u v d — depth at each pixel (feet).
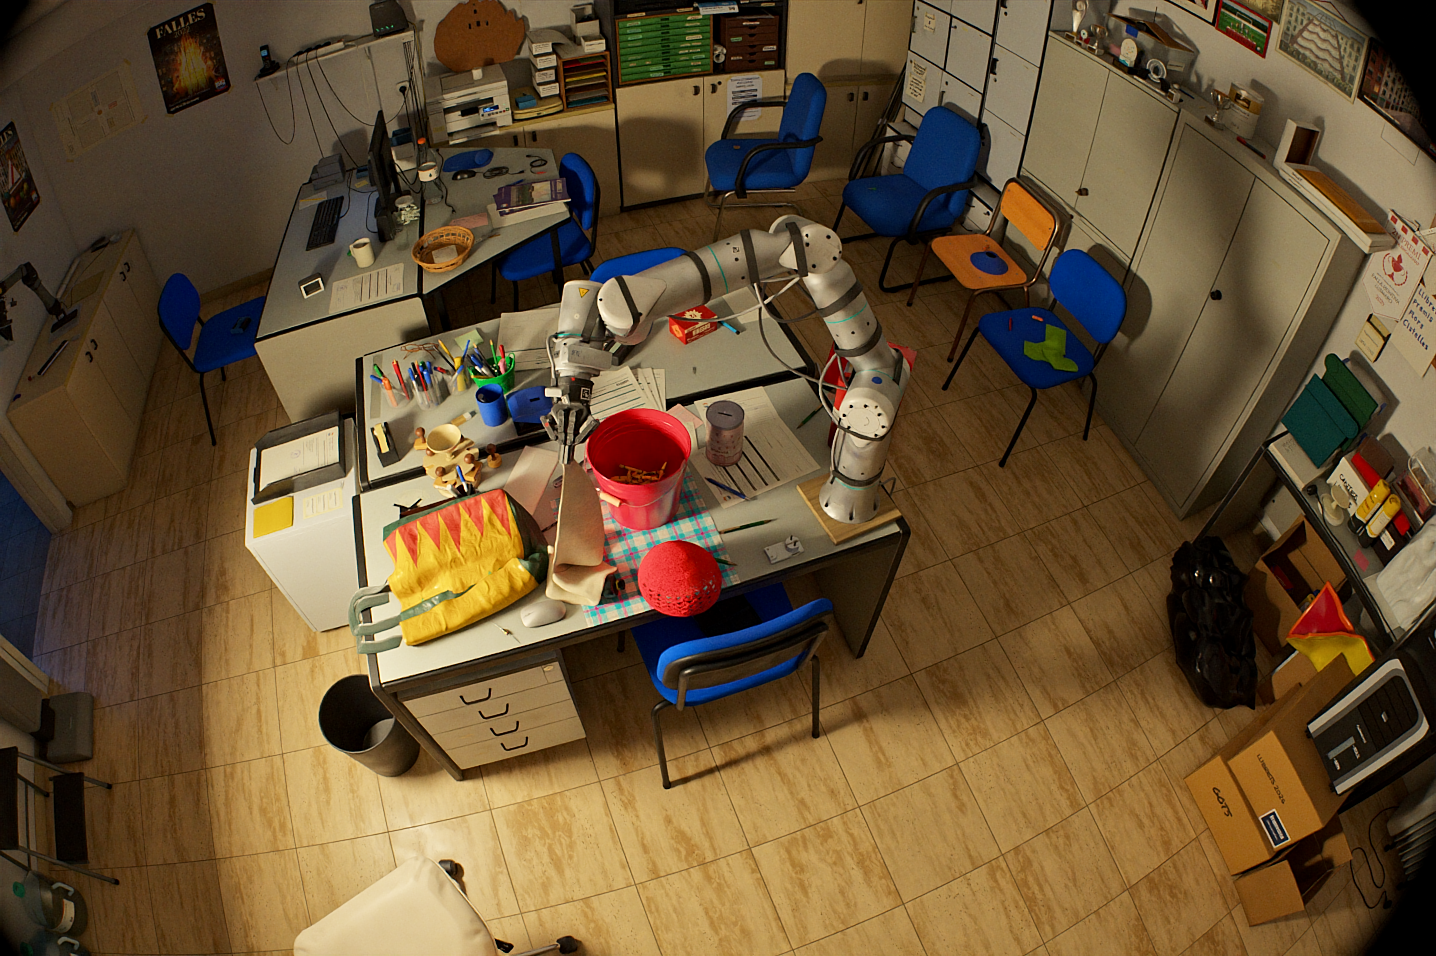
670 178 13.562
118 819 6.484
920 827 6.930
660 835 6.981
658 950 6.209
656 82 11.929
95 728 7.222
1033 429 10.346
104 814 6.484
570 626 5.782
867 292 12.304
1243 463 8.719
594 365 4.921
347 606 8.013
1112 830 6.656
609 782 7.341
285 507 6.970
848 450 5.750
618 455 6.475
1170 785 6.886
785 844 6.897
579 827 7.026
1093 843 6.594
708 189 13.596
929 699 7.844
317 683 7.943
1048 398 10.756
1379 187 5.152
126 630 8.214
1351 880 5.446
